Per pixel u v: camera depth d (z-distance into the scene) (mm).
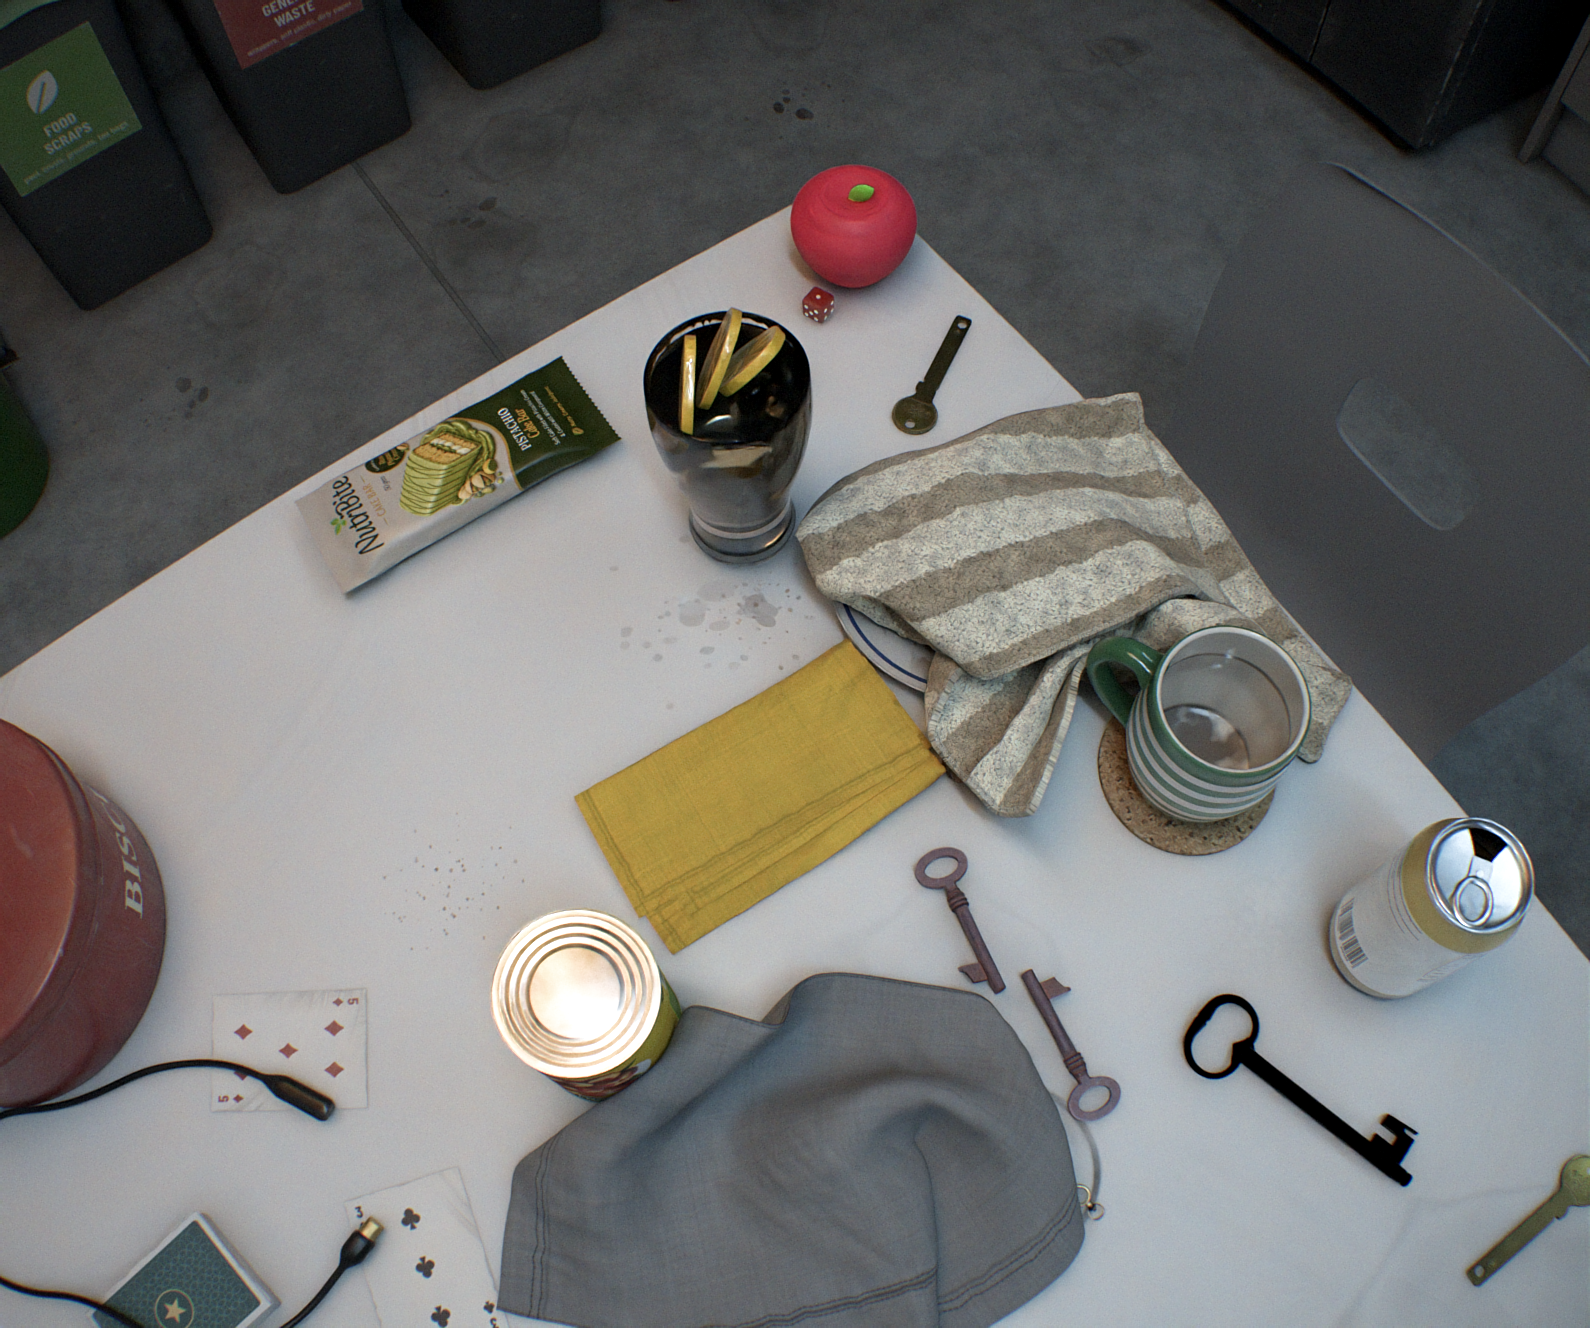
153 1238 627
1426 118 1779
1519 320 800
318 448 1717
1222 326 988
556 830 720
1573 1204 610
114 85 1563
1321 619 1045
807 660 759
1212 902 694
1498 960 672
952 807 721
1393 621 992
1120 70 1989
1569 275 1809
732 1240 625
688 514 801
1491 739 1503
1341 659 1037
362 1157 647
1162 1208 627
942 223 1850
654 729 744
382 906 704
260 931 698
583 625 772
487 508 794
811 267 845
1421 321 860
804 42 2025
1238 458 1048
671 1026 624
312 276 1846
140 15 1917
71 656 772
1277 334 957
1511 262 1818
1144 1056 661
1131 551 716
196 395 1764
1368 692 1024
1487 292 810
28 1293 606
